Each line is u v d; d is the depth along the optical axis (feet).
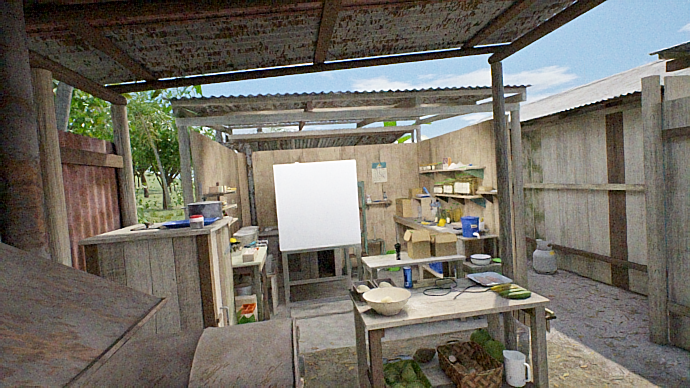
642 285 14.052
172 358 3.763
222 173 15.625
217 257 6.281
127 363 3.711
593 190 15.987
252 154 20.127
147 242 5.622
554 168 18.239
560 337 11.267
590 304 13.675
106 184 6.994
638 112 13.670
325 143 25.772
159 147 108.204
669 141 9.976
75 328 1.648
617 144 14.651
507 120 12.773
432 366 8.188
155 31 5.625
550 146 18.398
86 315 1.769
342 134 21.954
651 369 9.236
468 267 13.095
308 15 5.894
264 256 13.459
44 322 1.559
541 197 19.370
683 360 9.535
